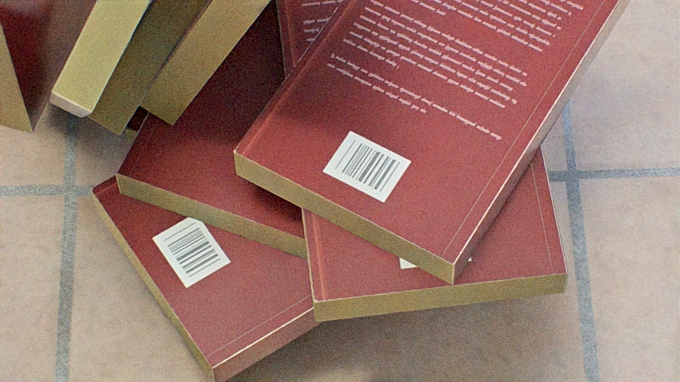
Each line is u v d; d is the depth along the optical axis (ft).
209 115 2.746
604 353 2.801
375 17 2.684
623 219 2.920
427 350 2.808
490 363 2.795
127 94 2.692
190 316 2.644
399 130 2.586
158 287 2.667
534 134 2.581
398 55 2.650
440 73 2.633
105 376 2.792
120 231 2.714
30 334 2.830
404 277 2.535
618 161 2.976
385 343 2.815
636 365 2.790
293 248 2.675
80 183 2.967
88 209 2.942
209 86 2.772
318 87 2.624
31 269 2.888
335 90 2.621
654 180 2.956
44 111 3.039
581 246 2.896
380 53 2.652
